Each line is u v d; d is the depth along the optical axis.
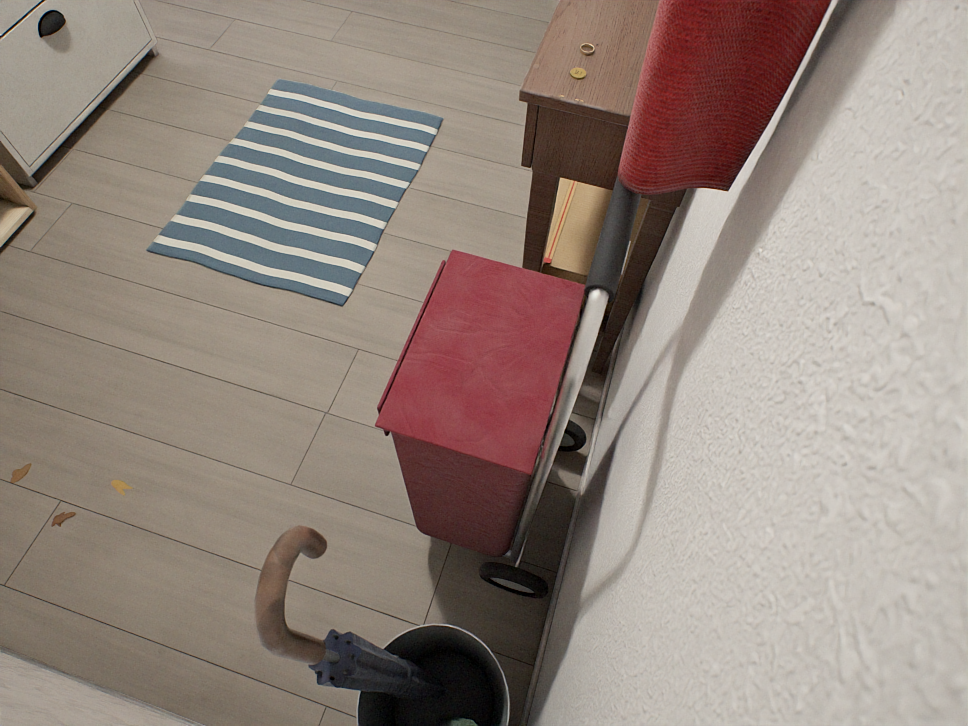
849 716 0.203
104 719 0.962
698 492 0.458
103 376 1.555
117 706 1.096
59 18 1.735
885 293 0.262
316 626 1.289
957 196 0.229
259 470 1.449
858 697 0.201
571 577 1.130
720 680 0.317
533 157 1.040
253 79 2.122
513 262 1.772
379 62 2.188
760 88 0.507
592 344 0.550
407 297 1.701
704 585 0.384
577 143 0.989
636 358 1.111
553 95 0.919
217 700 1.218
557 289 0.910
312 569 1.344
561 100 0.918
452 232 1.819
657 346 0.891
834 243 0.335
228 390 1.547
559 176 1.058
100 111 2.021
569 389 0.587
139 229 1.787
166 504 1.403
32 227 1.778
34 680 1.059
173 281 1.702
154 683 1.229
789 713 0.241
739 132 0.547
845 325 0.291
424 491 0.999
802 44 0.455
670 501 0.538
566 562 1.302
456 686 1.233
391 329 1.649
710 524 0.408
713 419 0.475
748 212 0.561
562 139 0.991
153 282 1.699
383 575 1.343
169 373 1.565
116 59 1.984
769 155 0.544
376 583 1.335
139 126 1.993
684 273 0.837
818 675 0.228
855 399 0.261
